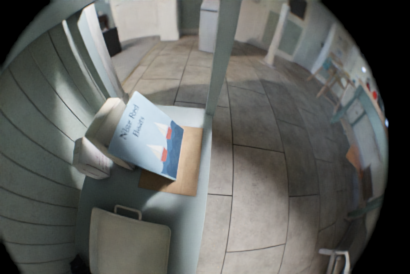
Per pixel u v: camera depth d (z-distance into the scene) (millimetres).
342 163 636
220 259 461
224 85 959
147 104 356
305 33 788
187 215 369
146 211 373
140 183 407
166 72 1046
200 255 476
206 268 442
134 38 1846
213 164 670
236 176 641
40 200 201
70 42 186
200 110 542
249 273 404
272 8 712
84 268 223
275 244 463
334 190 537
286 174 634
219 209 573
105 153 316
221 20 177
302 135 762
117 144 266
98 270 253
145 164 323
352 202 411
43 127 219
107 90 441
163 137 391
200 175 423
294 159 675
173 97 884
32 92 134
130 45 1588
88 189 394
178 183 409
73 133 372
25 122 138
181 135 467
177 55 1232
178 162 430
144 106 345
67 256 243
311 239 419
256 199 585
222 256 468
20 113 109
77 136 398
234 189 613
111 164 439
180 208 379
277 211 546
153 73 1047
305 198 556
